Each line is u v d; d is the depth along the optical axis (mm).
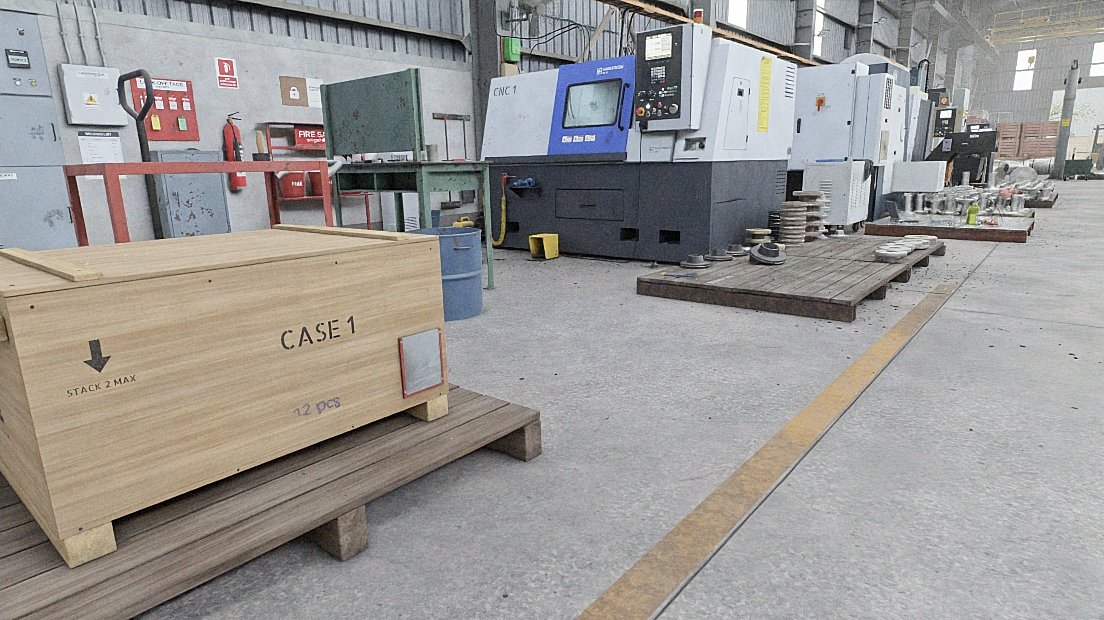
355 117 3838
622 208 5001
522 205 5680
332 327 1389
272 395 1301
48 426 1013
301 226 1804
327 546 1296
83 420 1049
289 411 1335
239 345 1235
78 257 1322
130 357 1090
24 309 970
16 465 1202
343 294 1400
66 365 1021
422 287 1571
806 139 7321
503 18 7972
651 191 4798
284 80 6430
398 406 1560
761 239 4847
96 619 943
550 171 5397
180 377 1158
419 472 1396
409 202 7370
